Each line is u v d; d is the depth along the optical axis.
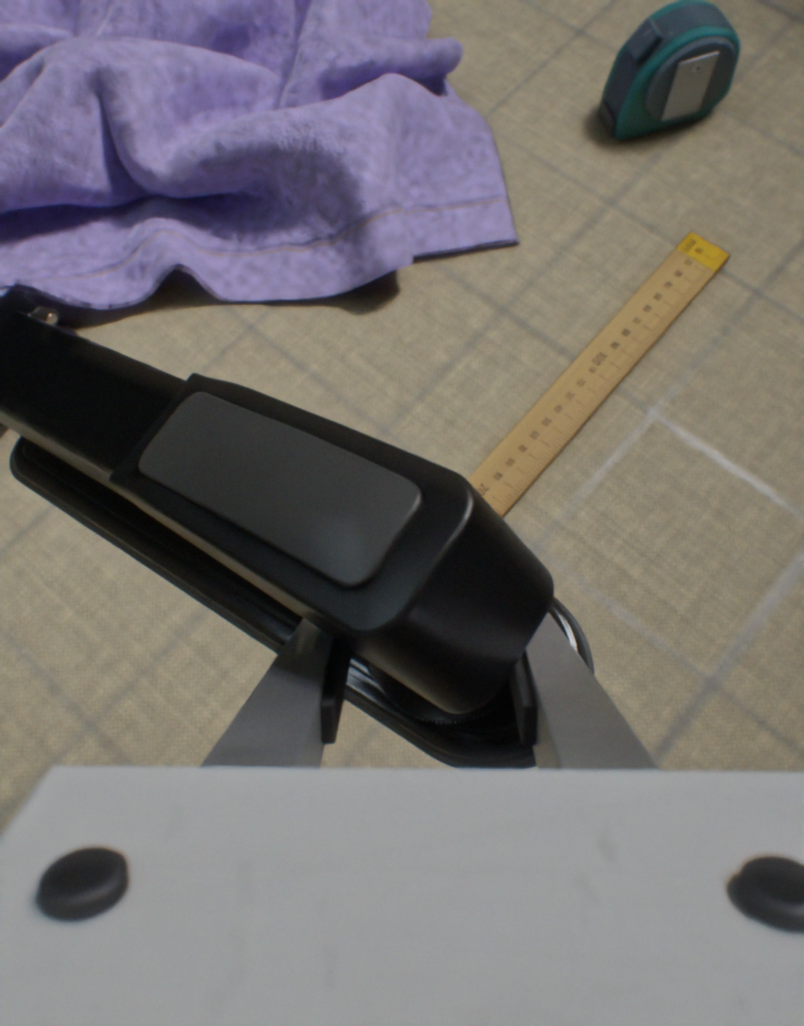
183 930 0.057
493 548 0.121
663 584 0.409
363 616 0.116
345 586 0.118
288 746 0.105
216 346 0.470
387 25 0.516
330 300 0.479
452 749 0.156
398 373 0.460
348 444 0.131
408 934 0.056
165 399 0.157
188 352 0.469
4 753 0.389
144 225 0.483
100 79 0.451
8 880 0.062
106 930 0.057
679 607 0.405
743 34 0.548
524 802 0.070
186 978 0.053
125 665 0.403
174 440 0.144
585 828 0.067
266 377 0.461
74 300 0.461
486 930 0.057
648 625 0.402
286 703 0.117
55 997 0.052
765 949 0.055
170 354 0.469
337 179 0.450
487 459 0.430
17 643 0.409
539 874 0.062
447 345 0.465
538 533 0.421
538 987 0.052
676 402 0.447
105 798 0.071
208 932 0.057
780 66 0.536
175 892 0.060
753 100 0.526
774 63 0.537
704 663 0.394
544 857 0.063
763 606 0.403
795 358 0.455
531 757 0.155
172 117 0.475
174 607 0.413
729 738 0.381
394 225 0.451
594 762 0.101
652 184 0.503
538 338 0.465
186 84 0.473
